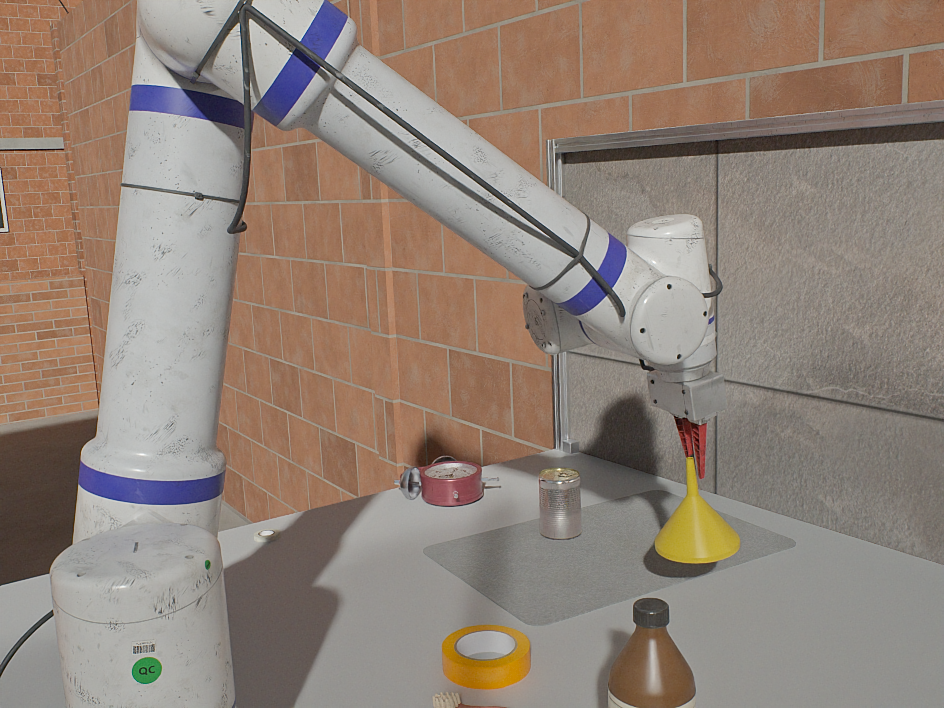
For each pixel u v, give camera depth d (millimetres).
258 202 3859
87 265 6790
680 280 1038
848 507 1621
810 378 1648
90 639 846
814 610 1356
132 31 5038
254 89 875
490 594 1451
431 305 2812
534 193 978
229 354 4425
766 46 1700
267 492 4244
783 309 1675
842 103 1589
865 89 1550
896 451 1532
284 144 3559
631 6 1965
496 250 993
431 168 933
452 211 962
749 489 1796
